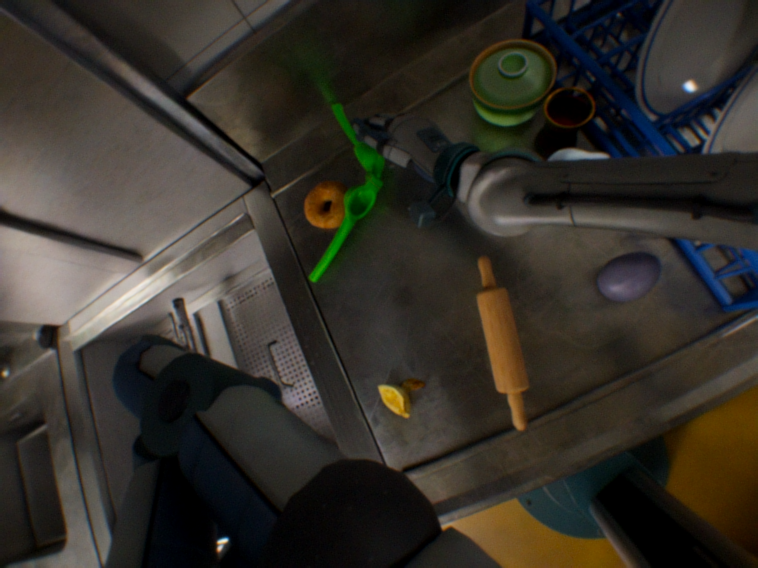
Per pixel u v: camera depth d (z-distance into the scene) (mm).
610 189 235
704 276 396
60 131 393
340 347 539
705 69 396
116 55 370
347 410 518
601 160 260
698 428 1014
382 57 561
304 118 611
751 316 366
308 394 729
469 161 353
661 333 407
